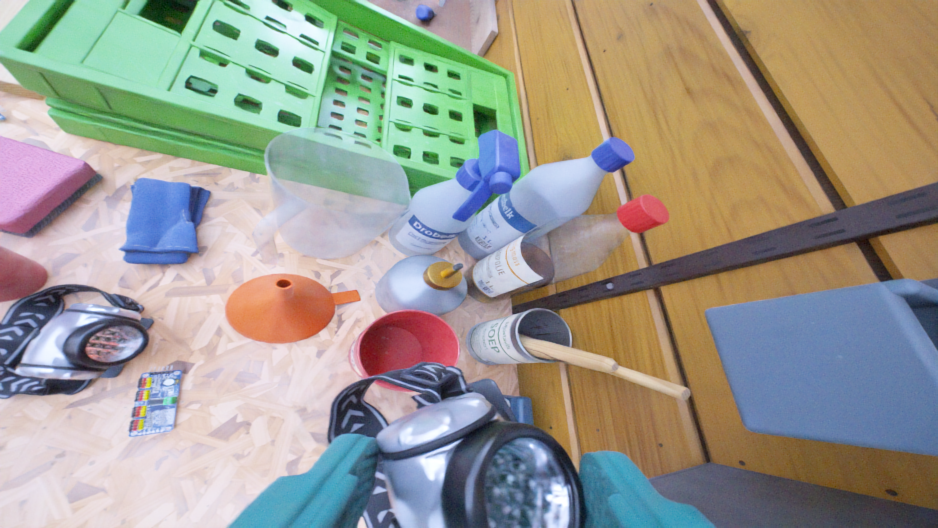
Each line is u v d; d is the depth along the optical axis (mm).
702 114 287
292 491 65
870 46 202
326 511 61
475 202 269
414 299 325
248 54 346
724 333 147
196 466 256
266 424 286
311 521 58
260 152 341
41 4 249
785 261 219
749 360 138
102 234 284
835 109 211
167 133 308
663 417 270
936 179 171
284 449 285
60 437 229
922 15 186
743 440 222
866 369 109
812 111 221
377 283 376
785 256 217
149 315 277
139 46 285
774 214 229
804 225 205
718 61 283
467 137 452
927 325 131
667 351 279
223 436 270
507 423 92
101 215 289
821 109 217
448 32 787
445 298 337
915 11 188
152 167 322
